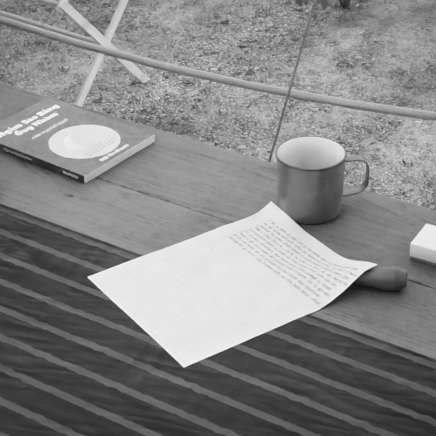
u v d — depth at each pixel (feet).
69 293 4.718
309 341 4.430
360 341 4.426
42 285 4.768
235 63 12.668
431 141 11.125
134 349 4.405
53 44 13.174
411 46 12.963
